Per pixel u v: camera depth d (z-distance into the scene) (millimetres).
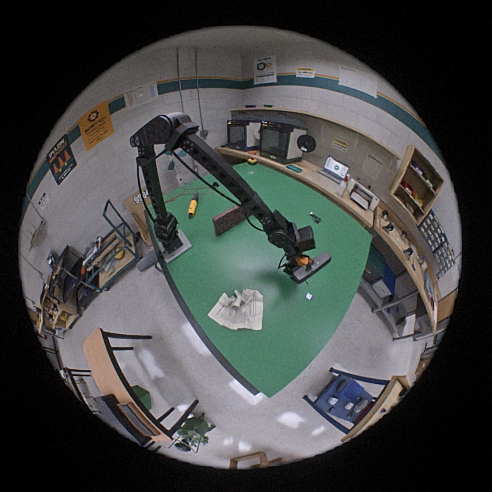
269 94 883
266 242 620
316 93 512
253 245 612
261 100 1039
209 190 902
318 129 906
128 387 233
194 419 363
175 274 534
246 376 301
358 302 1117
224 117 1355
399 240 555
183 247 596
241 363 333
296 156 1163
